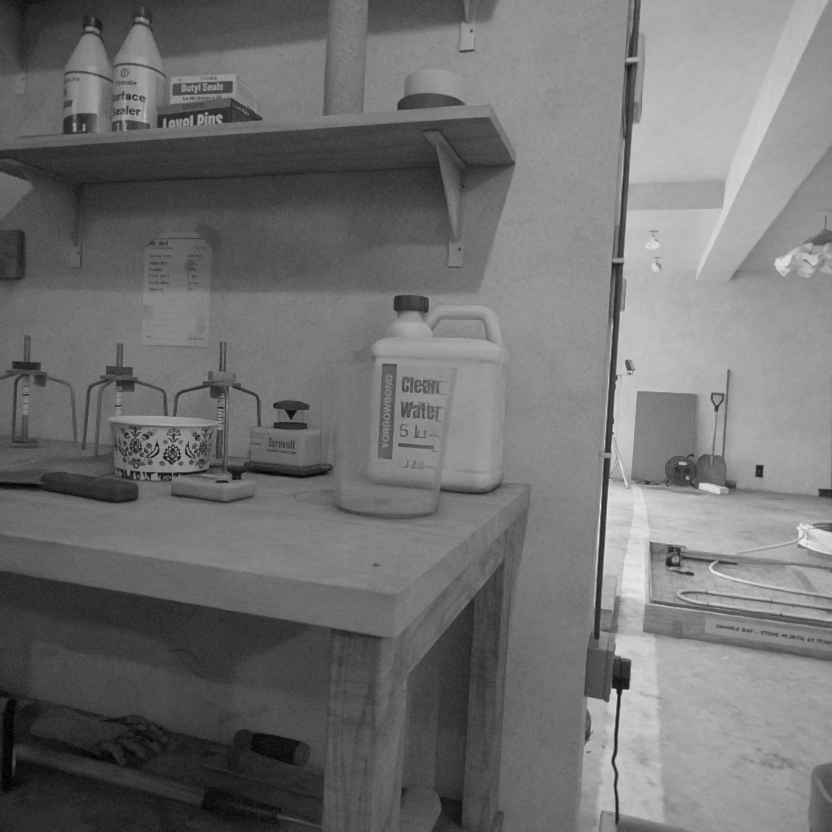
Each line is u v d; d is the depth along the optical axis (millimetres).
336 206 1202
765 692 2292
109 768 1127
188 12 1281
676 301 7710
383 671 547
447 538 687
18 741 1198
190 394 1304
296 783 1172
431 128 966
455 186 1103
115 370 1156
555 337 1094
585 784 1700
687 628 2759
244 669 1286
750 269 7443
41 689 1437
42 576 606
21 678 1453
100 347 1365
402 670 594
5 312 1437
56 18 1374
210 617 1305
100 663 1388
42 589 1428
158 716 1349
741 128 4108
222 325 1279
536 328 1102
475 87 1121
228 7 1255
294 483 989
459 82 1029
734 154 4550
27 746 1183
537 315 1101
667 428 7720
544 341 1099
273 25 1228
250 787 1154
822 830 1022
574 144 1076
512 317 1113
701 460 7493
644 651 2601
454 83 1023
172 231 1306
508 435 1121
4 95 1420
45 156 1192
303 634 1246
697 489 7273
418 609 557
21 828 1024
